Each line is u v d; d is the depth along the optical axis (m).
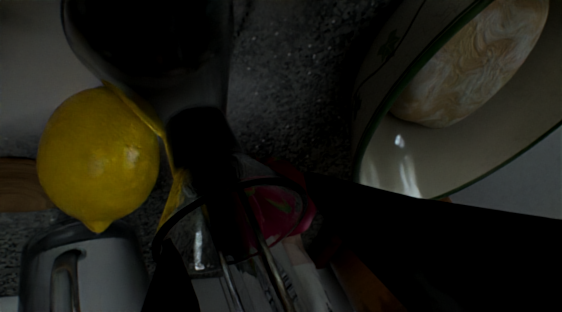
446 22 0.174
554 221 0.070
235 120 0.290
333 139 0.366
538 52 0.313
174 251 0.107
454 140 0.354
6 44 0.183
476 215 0.078
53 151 0.184
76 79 0.211
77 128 0.185
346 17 0.257
